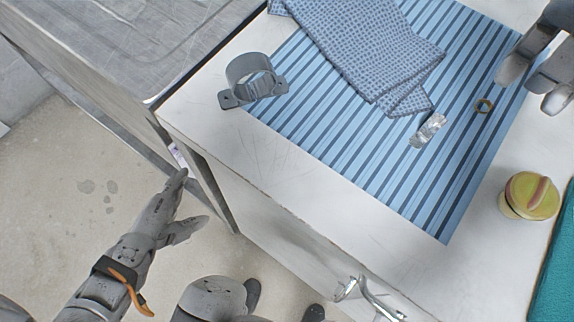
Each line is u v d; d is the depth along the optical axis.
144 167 1.342
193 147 0.409
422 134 0.395
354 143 0.391
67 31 0.451
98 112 1.208
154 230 0.464
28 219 1.248
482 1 0.491
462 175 0.378
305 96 0.415
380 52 0.430
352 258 0.340
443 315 0.320
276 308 1.147
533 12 0.485
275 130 0.395
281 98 0.413
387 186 0.370
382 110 0.410
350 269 0.543
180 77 0.425
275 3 0.451
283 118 0.402
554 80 0.317
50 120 1.418
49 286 1.156
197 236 1.238
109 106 0.630
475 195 0.369
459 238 0.350
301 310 1.146
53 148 1.366
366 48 0.425
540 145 0.396
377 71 0.417
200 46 0.443
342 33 0.428
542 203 0.324
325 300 1.160
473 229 0.354
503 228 0.355
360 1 0.438
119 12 0.475
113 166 1.341
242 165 0.377
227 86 0.419
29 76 1.347
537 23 0.347
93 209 1.269
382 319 0.718
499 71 0.367
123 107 0.541
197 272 1.188
